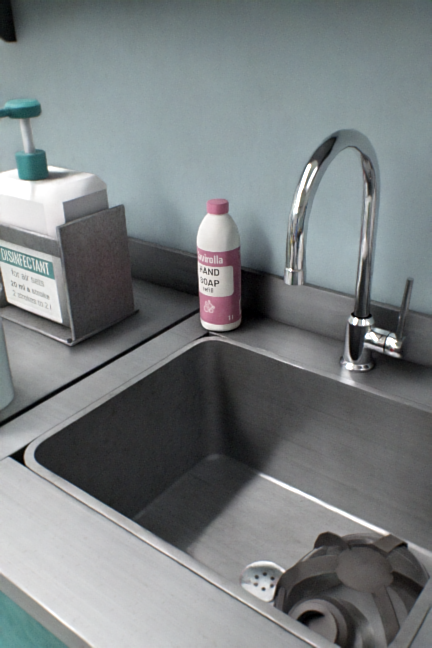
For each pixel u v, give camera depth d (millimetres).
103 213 1000
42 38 1190
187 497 1046
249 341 1020
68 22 1133
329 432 957
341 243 959
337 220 948
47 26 1170
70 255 969
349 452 947
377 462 921
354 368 926
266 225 1034
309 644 541
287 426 1008
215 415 1097
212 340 1028
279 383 982
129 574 611
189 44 990
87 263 1002
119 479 949
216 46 961
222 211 972
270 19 890
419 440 860
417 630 551
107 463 917
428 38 770
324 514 1002
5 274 1090
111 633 554
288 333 1041
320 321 1023
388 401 867
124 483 962
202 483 1075
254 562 921
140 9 1023
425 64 784
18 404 878
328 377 917
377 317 953
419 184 849
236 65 953
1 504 702
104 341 1034
